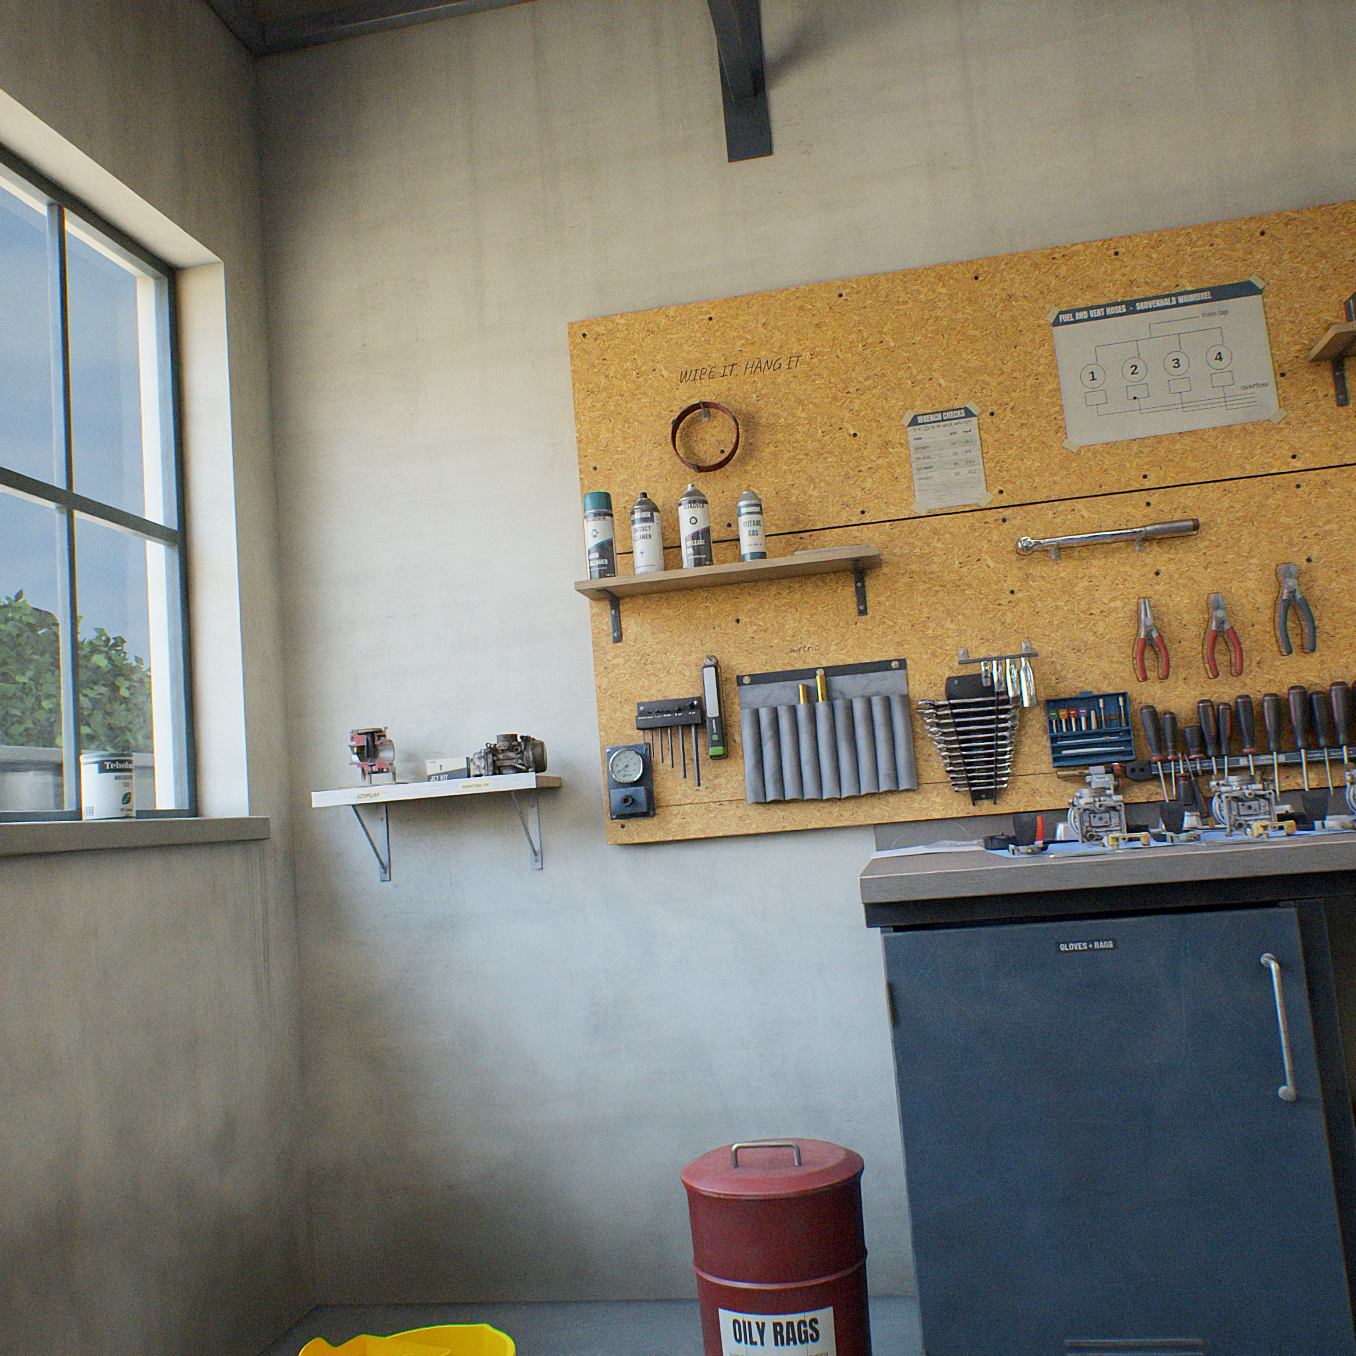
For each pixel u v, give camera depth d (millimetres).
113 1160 2227
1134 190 2769
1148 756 2619
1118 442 2690
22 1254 1989
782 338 2846
